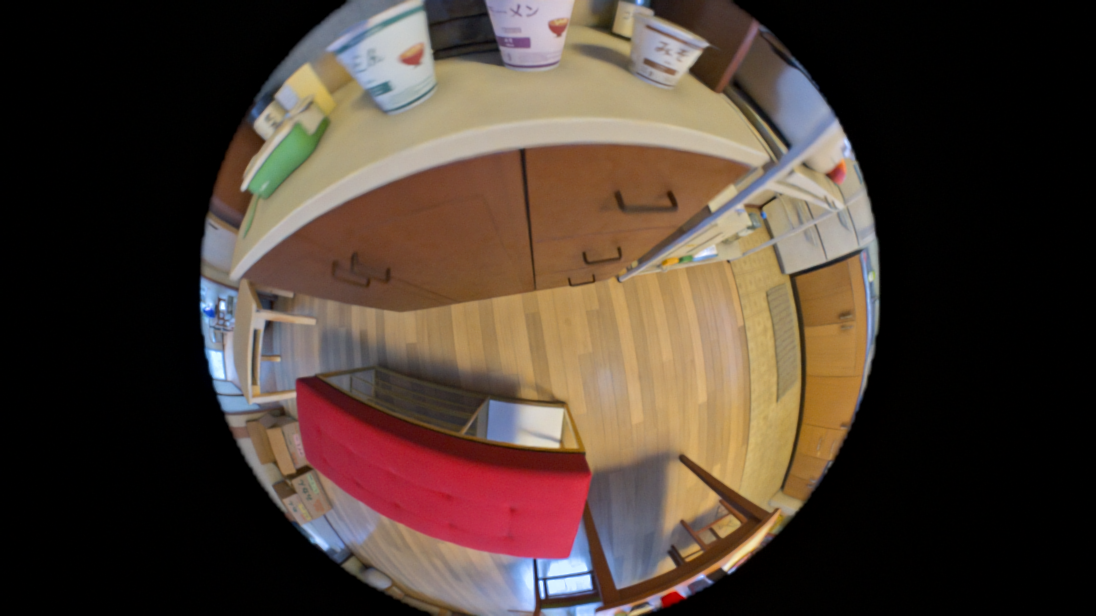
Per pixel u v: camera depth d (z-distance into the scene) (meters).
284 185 0.132
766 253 1.026
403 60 0.089
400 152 0.125
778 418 0.739
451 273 0.452
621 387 0.865
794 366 0.814
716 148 0.149
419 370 0.878
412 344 0.906
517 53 0.128
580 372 0.883
